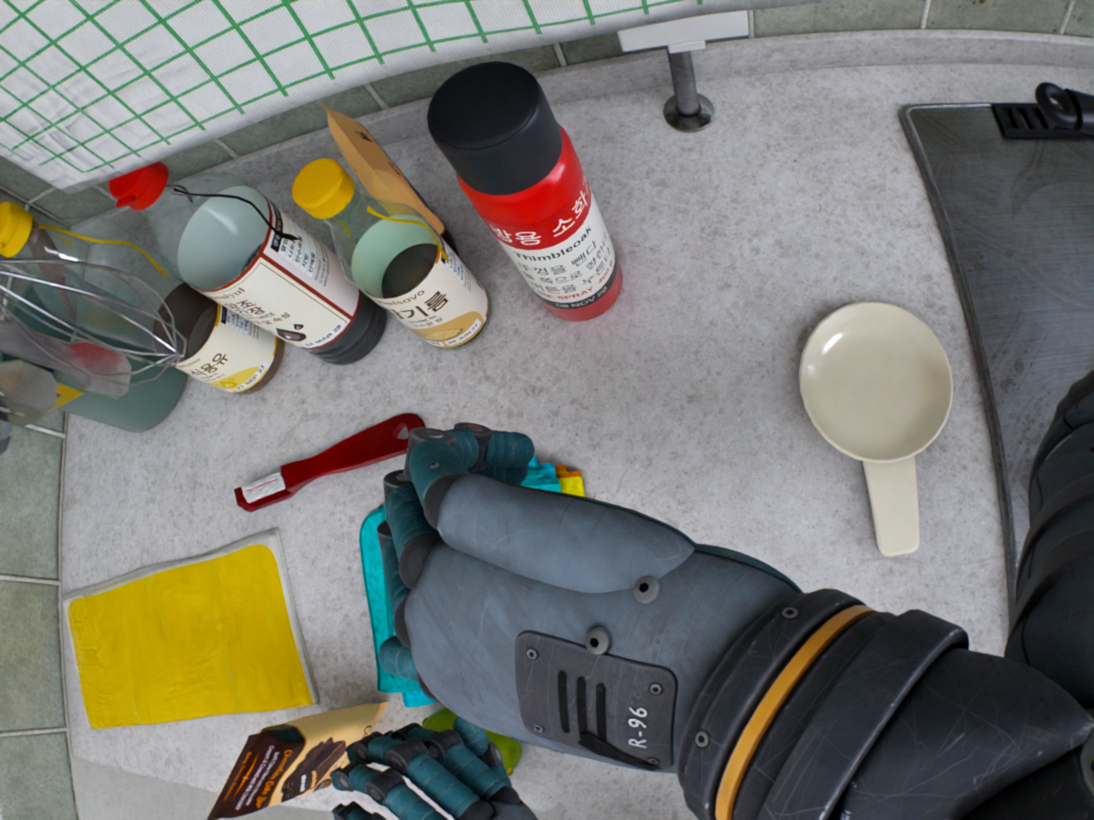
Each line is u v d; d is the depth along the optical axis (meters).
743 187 0.520
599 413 0.519
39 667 0.605
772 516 0.464
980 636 0.394
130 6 0.116
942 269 0.455
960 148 0.457
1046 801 0.072
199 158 0.639
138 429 0.638
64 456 0.693
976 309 0.434
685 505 0.485
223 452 0.617
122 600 0.616
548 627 0.159
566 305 0.504
